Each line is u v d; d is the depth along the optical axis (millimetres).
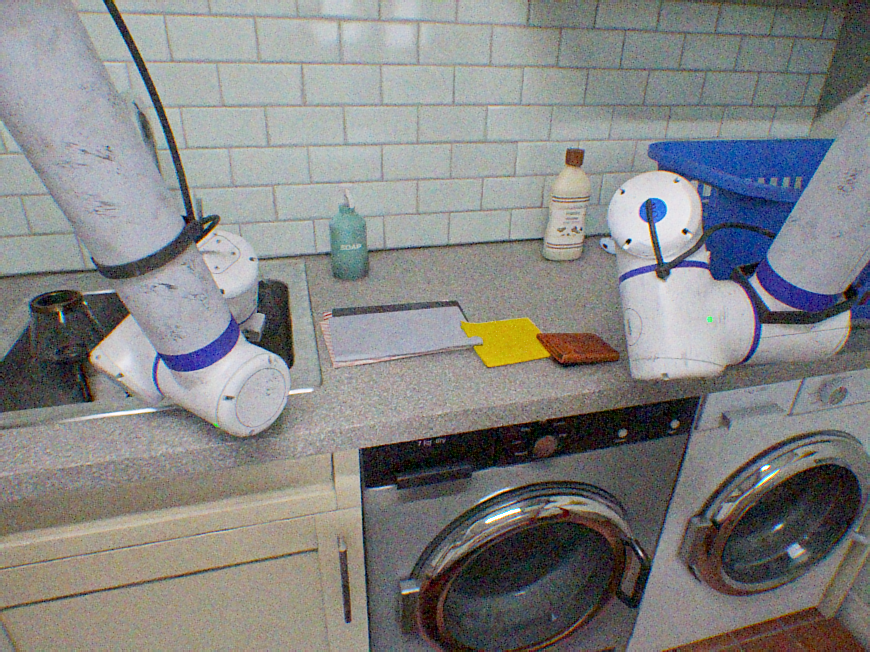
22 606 789
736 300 622
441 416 774
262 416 649
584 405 838
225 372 608
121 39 985
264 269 1177
